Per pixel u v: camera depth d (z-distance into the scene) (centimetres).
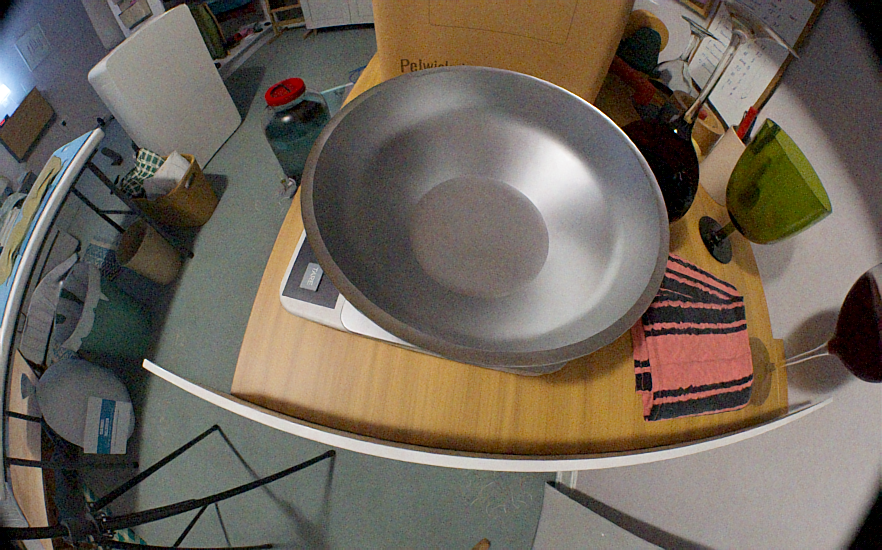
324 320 18.9
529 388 19.3
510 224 20.8
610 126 16.0
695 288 21.0
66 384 45.5
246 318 97.3
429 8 21.1
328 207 14.6
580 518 47.1
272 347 20.3
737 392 15.8
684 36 34.9
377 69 36.3
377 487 75.4
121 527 16.9
